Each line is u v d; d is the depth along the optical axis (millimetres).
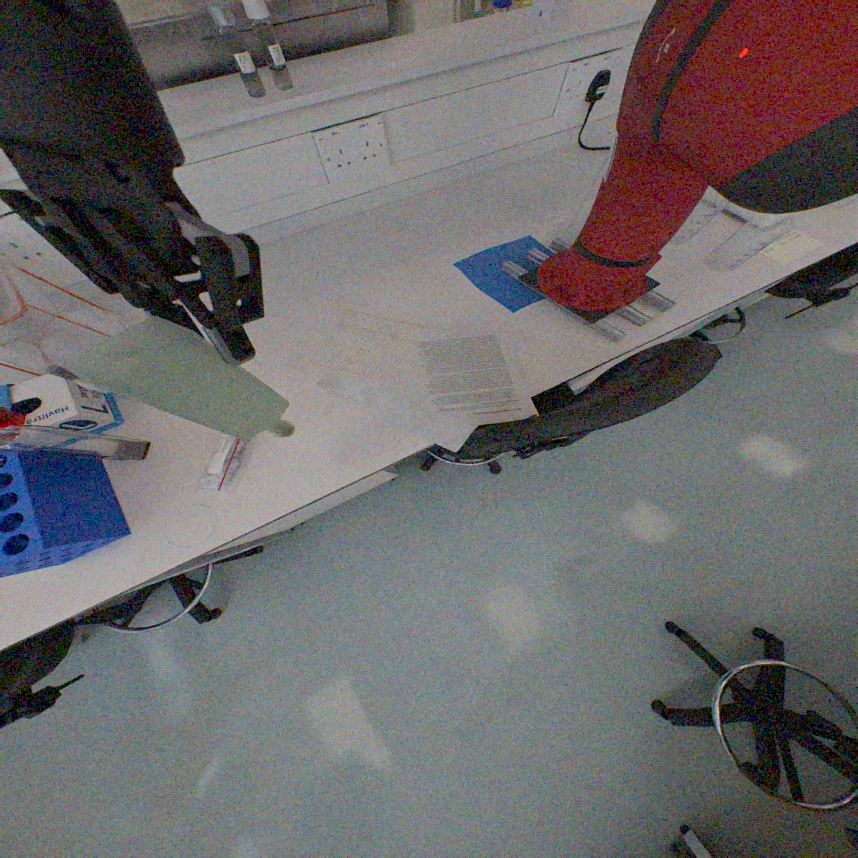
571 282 503
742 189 224
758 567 1152
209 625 1106
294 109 462
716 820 893
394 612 1113
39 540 320
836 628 1073
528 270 589
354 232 641
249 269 139
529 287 568
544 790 924
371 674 1042
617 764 944
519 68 551
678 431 1372
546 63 564
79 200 122
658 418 1398
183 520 415
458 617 1103
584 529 1215
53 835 902
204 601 1136
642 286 519
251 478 437
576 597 1122
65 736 990
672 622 1083
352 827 899
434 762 952
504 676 1034
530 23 522
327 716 1000
